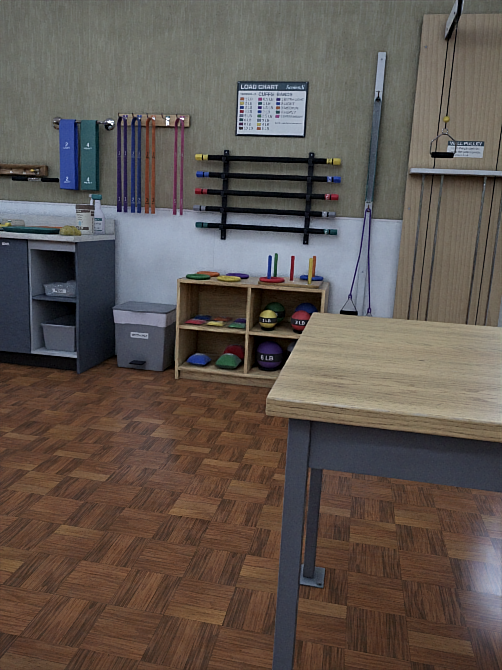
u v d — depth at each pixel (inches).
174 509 74.57
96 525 69.85
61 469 84.30
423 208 129.29
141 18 135.35
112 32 137.32
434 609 57.70
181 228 142.92
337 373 35.03
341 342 44.10
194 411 112.04
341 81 129.29
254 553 65.72
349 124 130.71
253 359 137.05
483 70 121.60
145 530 69.31
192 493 79.09
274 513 74.86
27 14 140.56
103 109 141.36
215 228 141.21
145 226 144.68
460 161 125.89
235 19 131.23
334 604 57.68
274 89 132.13
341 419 29.17
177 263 144.89
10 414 105.36
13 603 55.43
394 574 63.13
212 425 105.07
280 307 134.93
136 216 144.65
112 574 60.61
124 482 81.27
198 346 147.11
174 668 48.52
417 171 124.08
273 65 131.51
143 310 135.66
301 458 31.27
